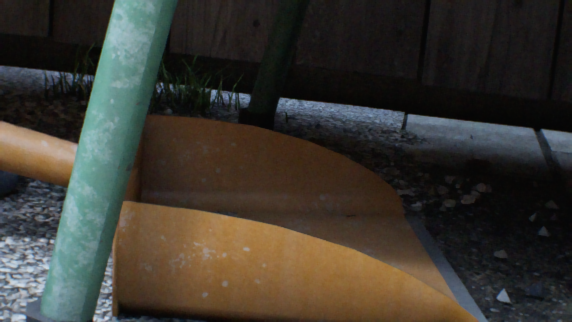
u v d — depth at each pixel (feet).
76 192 1.444
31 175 1.910
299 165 2.371
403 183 2.727
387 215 2.408
